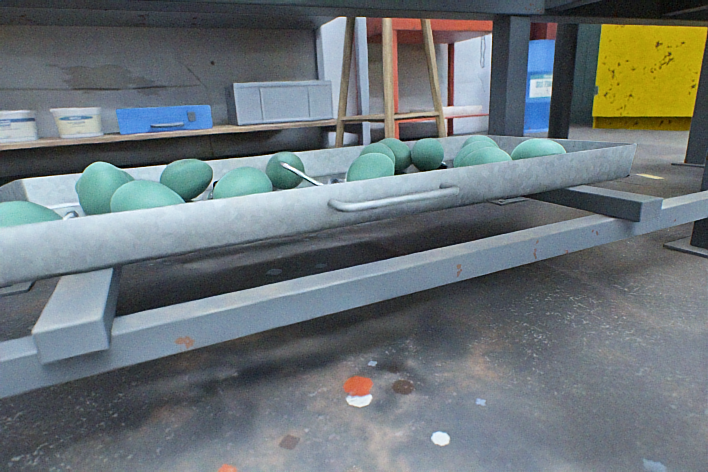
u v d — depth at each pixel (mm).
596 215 550
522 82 998
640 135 2408
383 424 353
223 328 353
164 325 332
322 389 401
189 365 451
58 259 359
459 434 338
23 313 597
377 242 815
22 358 298
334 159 815
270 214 425
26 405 402
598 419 345
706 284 568
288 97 2167
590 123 3516
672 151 1747
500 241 472
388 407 372
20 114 1823
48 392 419
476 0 884
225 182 494
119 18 2000
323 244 821
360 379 412
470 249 452
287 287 382
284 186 663
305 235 886
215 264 746
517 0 925
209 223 402
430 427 347
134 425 368
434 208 509
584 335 465
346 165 828
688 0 1046
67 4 649
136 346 328
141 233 380
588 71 3456
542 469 302
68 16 1906
